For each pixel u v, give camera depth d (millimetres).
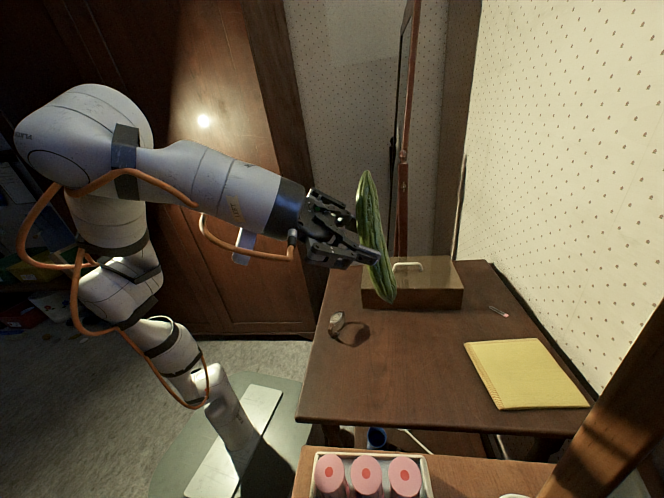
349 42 1284
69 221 1304
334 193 1685
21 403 1463
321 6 1229
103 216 278
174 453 851
